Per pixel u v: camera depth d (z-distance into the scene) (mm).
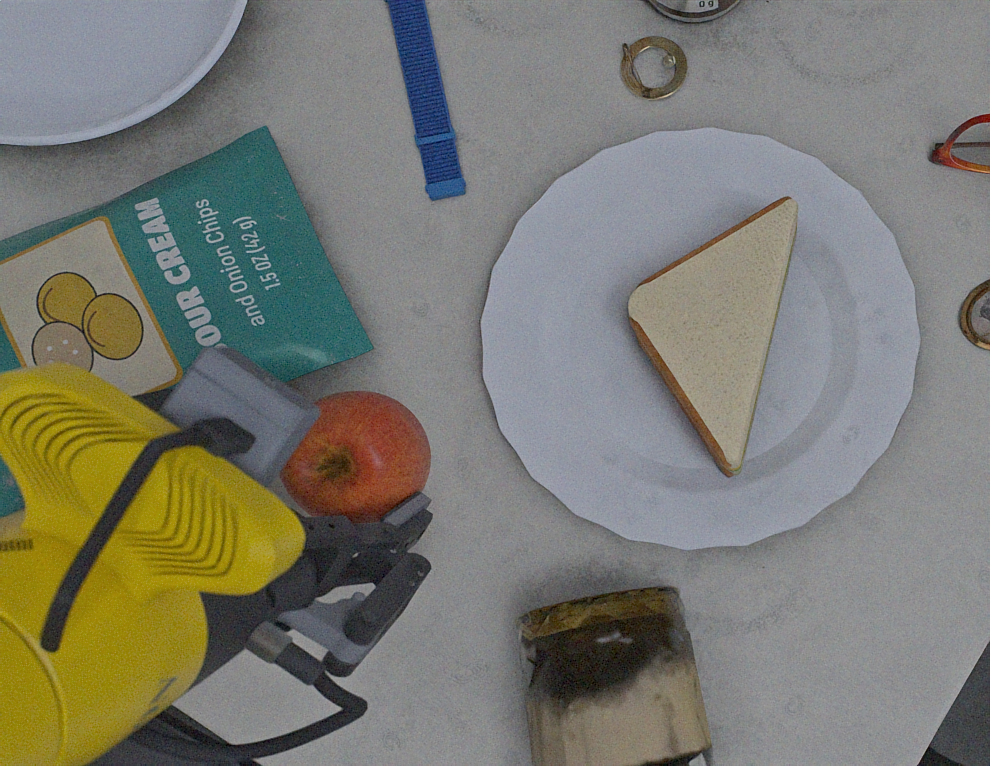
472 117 606
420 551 557
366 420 467
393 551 446
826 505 538
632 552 554
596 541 555
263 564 309
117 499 289
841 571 549
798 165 578
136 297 554
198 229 565
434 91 606
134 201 570
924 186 591
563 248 575
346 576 441
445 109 603
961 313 574
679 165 582
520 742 536
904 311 559
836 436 550
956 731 1244
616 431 563
